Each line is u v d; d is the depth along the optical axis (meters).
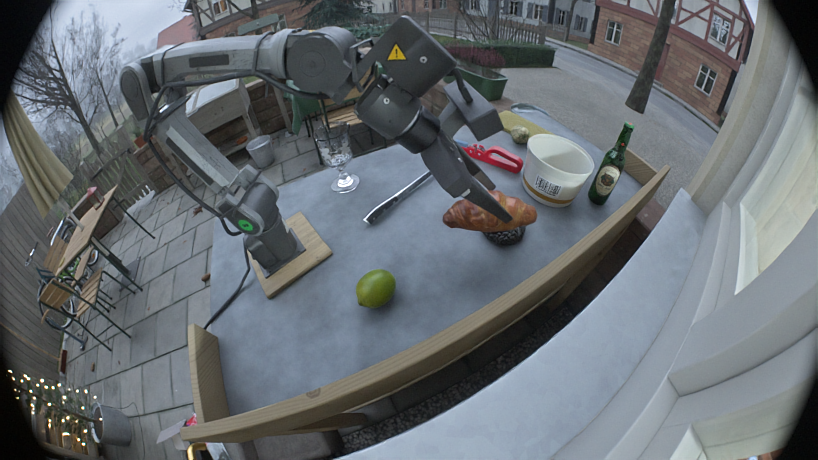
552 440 0.172
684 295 0.219
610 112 3.080
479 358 1.098
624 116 3.051
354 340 0.364
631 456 0.093
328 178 0.623
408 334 0.368
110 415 0.505
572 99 3.276
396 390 0.843
